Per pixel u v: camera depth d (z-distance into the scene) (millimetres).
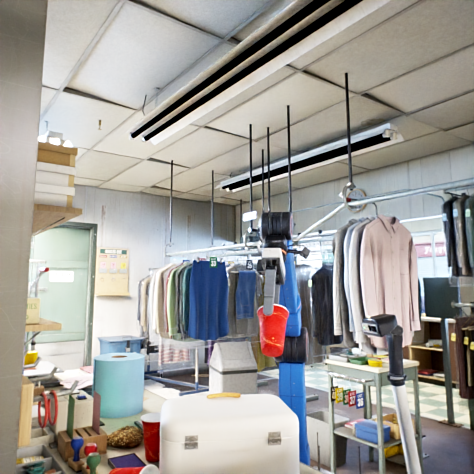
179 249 6722
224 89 2396
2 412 538
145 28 2321
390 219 2500
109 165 4930
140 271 6295
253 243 3457
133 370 1557
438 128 3797
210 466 940
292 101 3207
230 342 3915
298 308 1371
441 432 3951
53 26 2272
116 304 6026
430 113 3411
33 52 613
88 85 3046
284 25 1824
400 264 2486
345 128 3752
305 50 2013
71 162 1267
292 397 1408
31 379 755
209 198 6826
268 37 1910
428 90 3059
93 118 3541
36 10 622
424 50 2525
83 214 5903
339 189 5577
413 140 4110
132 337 5647
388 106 3364
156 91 3089
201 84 2370
